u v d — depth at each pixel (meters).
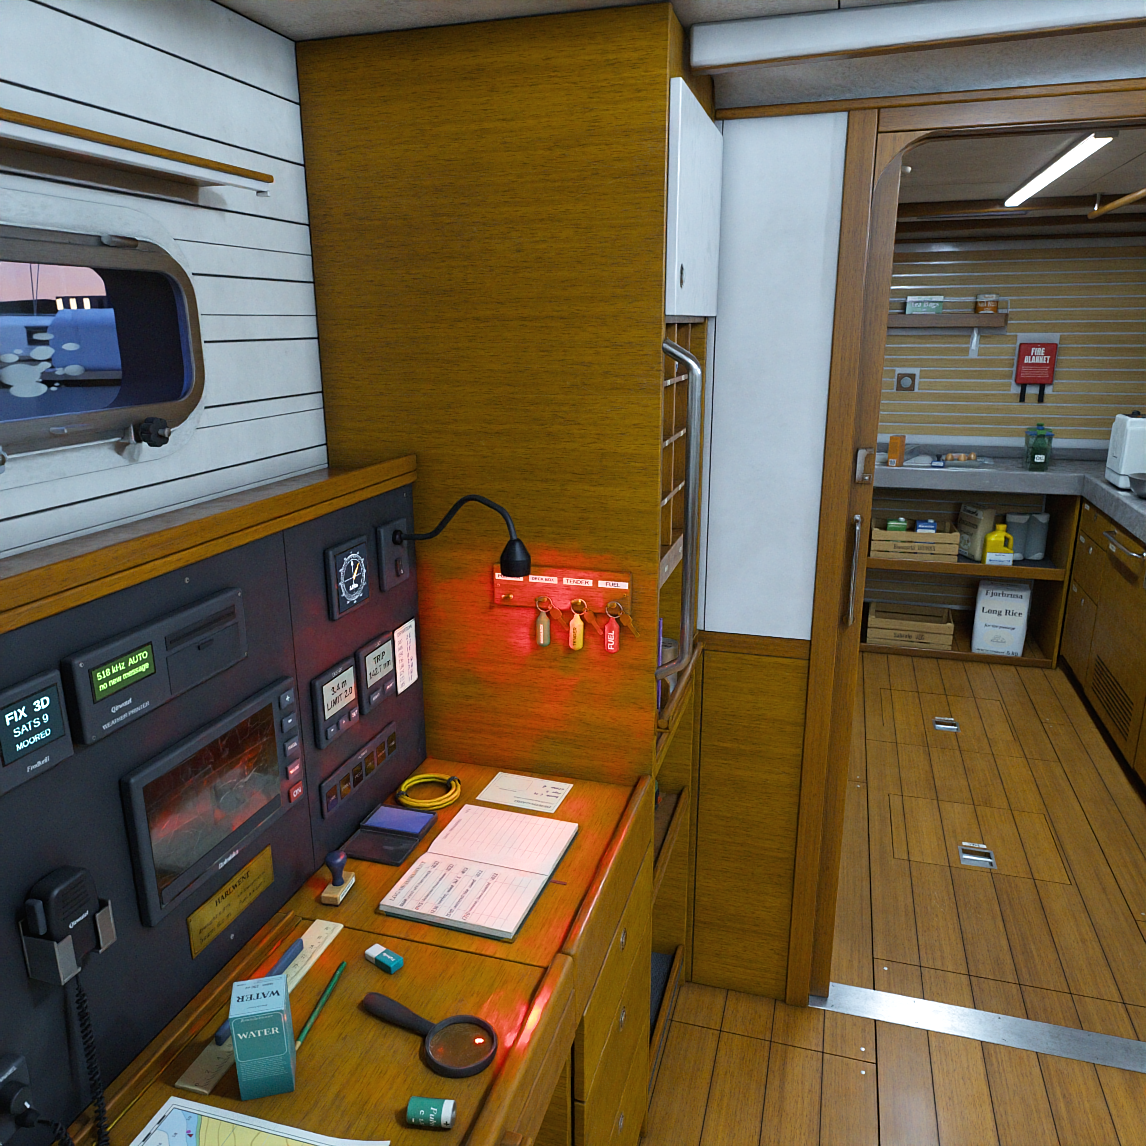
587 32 1.338
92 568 0.919
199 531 1.069
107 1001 0.999
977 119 1.621
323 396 1.627
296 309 1.533
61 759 0.896
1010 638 4.440
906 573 5.022
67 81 1.062
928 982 2.292
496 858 1.413
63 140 0.923
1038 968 2.339
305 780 1.354
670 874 2.206
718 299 1.841
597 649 1.599
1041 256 4.436
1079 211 3.902
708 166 1.608
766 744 2.066
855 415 1.823
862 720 3.795
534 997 1.098
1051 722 3.763
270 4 1.305
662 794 2.143
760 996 2.249
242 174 1.186
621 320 1.435
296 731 1.288
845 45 1.350
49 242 1.003
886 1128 1.879
